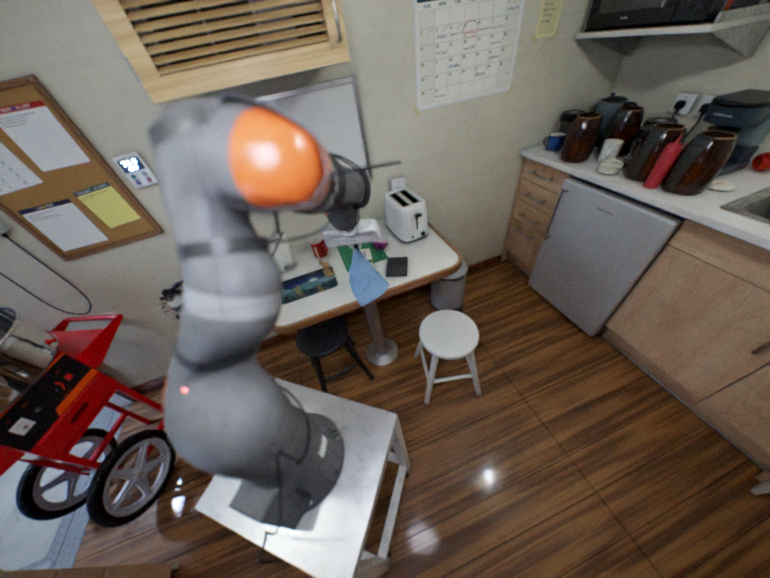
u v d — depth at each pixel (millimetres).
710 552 945
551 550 1015
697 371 1146
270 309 387
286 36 681
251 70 701
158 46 624
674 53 1251
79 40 801
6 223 1018
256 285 358
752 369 972
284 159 303
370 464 677
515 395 1451
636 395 1359
